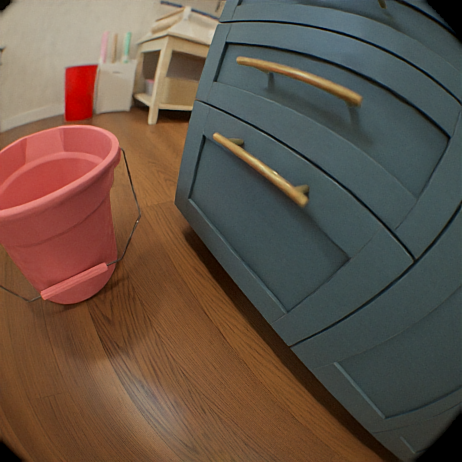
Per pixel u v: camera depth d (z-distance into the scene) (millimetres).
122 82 1228
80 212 227
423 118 87
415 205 120
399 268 145
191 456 171
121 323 351
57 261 237
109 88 1195
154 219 605
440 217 96
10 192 241
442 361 70
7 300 241
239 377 334
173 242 561
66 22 519
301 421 256
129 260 472
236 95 260
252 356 377
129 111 1475
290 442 211
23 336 215
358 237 183
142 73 1452
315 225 235
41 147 302
